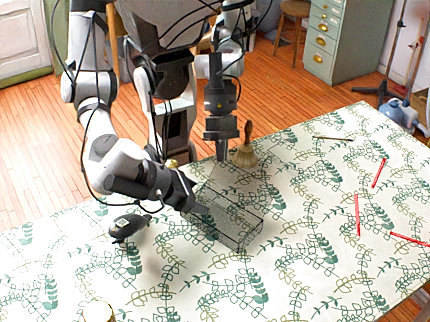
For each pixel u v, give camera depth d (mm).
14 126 2803
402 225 1212
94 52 1014
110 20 2824
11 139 2701
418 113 2852
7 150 2619
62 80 1049
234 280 1069
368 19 3043
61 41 3065
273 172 1366
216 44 1386
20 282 1033
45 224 1179
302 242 1163
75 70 1062
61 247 1124
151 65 1302
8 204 2284
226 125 1193
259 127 2857
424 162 1424
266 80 3302
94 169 953
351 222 1219
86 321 871
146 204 1251
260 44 3754
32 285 1030
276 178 1346
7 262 1076
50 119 2867
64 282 1043
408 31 3107
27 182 2416
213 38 1378
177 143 1562
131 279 1061
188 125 1498
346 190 1315
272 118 2936
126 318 979
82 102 1034
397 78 3353
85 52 1039
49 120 2859
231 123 1208
